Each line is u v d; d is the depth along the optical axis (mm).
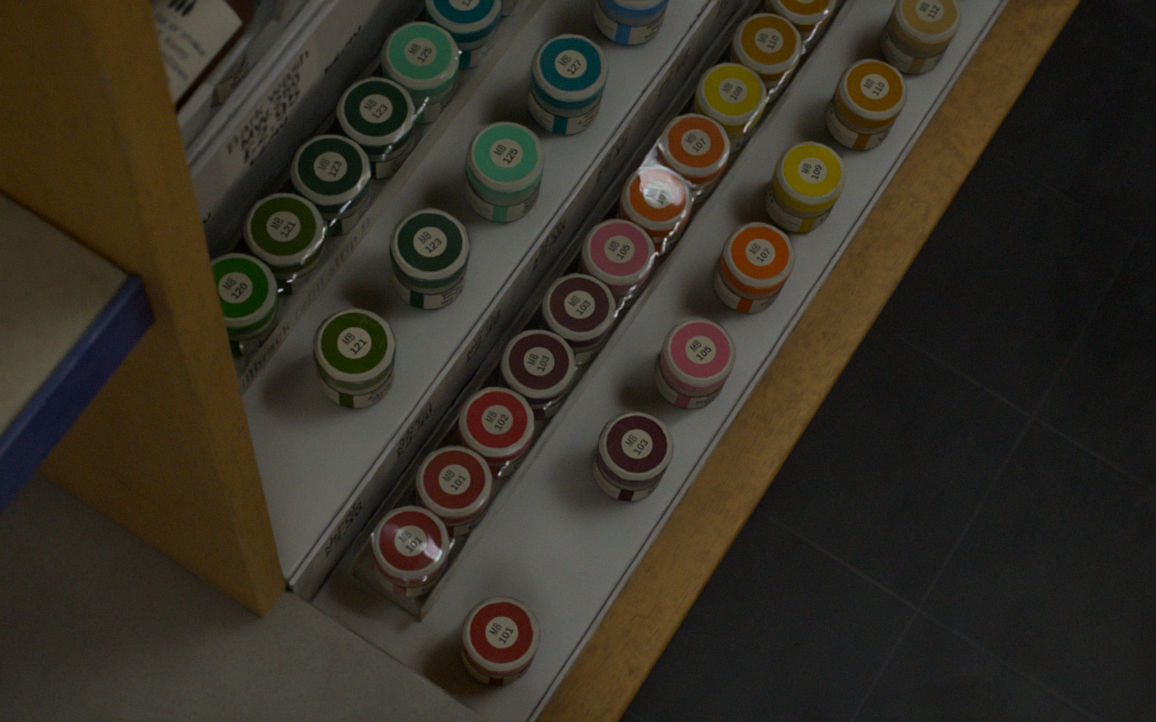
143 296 506
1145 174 1984
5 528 858
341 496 864
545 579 935
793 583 1808
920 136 1051
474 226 914
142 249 477
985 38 1083
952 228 1946
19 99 433
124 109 409
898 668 1788
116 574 855
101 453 739
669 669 1771
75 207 480
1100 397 1896
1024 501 1853
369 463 871
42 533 858
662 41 955
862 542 1827
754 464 1000
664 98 1012
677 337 939
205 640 848
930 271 1928
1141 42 2037
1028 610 1817
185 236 486
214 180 573
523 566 937
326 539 860
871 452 1858
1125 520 1855
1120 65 2025
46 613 846
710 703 1764
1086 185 1974
